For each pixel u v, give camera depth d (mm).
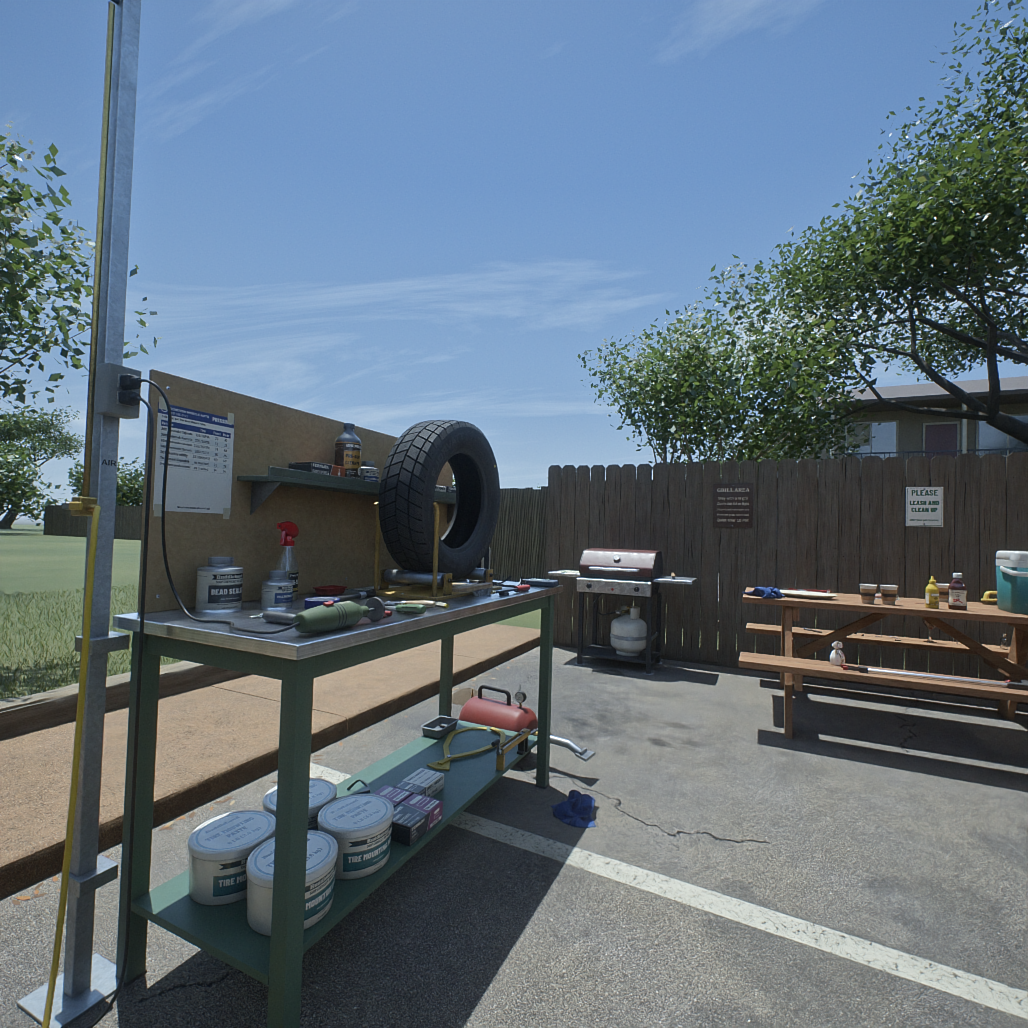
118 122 1284
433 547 1789
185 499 1430
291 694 1077
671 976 1346
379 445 2144
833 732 3101
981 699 3859
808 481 4374
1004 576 3001
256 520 1632
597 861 1810
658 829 2019
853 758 2737
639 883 1702
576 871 1753
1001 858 1898
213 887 1265
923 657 4007
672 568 4809
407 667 3889
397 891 1630
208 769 2186
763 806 2217
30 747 2344
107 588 1278
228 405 1541
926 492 4033
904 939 1495
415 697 3386
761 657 3078
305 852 1098
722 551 4636
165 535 1385
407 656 4224
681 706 3494
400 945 1419
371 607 1330
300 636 1117
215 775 2163
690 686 3969
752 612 4517
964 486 3942
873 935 1507
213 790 2145
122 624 1279
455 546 2219
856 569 4210
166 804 1980
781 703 3622
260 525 1645
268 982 1077
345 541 1979
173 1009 1213
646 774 2482
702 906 1604
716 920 1547
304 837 1095
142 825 1297
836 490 4288
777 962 1400
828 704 3631
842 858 1869
